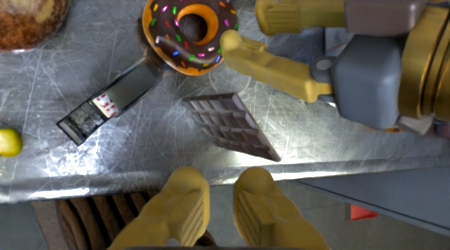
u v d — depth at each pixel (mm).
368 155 478
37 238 1048
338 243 1719
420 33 147
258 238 116
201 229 142
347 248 1754
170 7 289
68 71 284
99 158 299
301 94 194
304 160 418
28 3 213
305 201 1598
